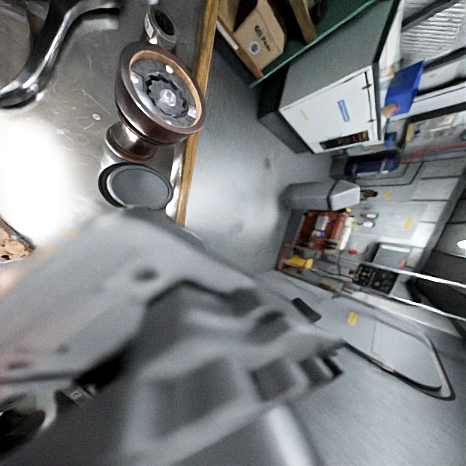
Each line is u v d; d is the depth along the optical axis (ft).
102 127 0.601
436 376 3.126
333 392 2.675
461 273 6.134
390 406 2.563
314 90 3.435
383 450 2.032
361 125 4.321
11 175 0.496
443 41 3.430
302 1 2.433
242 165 4.910
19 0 0.407
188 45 0.708
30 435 0.745
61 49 0.489
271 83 4.399
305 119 4.349
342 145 5.455
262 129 5.029
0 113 0.453
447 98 4.617
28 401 0.701
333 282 8.053
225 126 4.102
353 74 2.939
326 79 3.260
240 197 5.279
